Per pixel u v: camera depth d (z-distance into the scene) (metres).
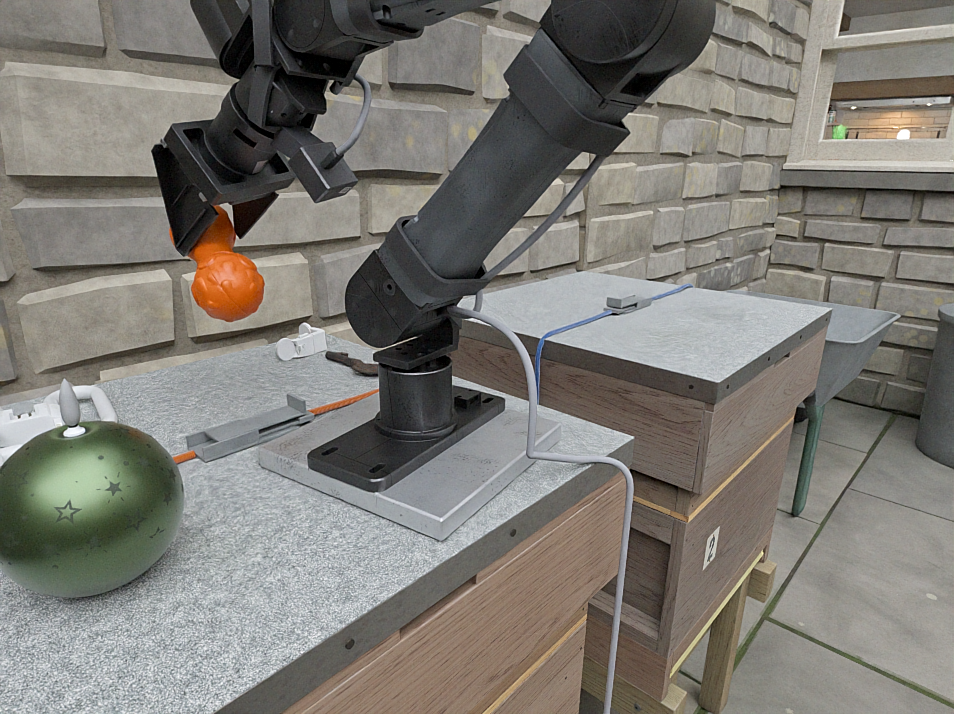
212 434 0.523
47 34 0.762
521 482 0.480
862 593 1.630
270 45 0.458
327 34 0.437
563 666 0.606
